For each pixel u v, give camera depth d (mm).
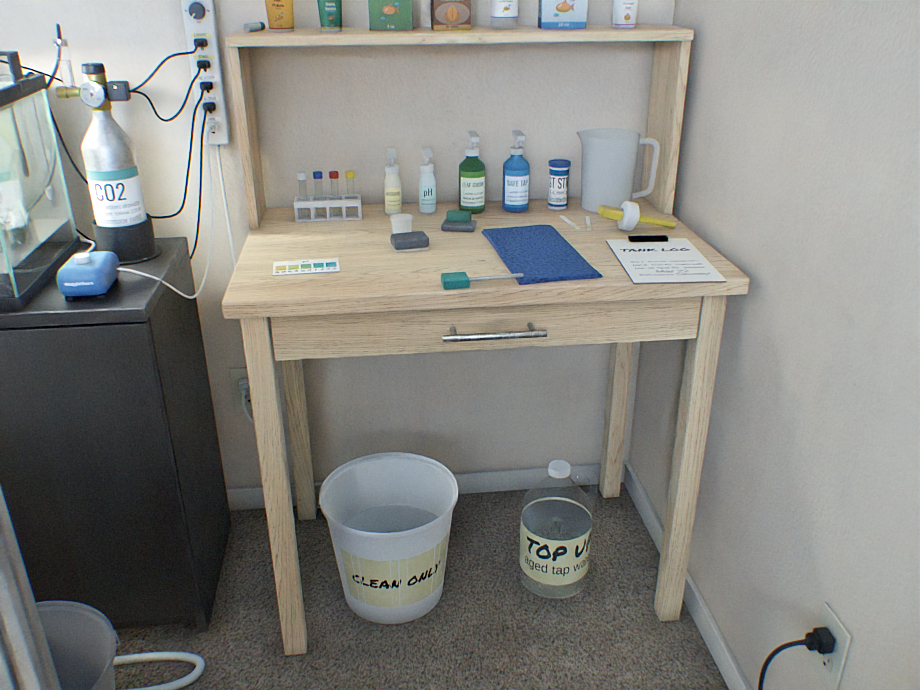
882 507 1045
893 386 1009
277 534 1478
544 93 1687
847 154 1079
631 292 1318
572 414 2034
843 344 1112
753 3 1313
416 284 1308
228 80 1606
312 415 1949
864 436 1075
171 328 1499
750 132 1347
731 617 1526
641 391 1978
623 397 1945
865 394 1068
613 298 1319
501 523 1977
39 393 1372
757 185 1333
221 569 1831
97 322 1331
